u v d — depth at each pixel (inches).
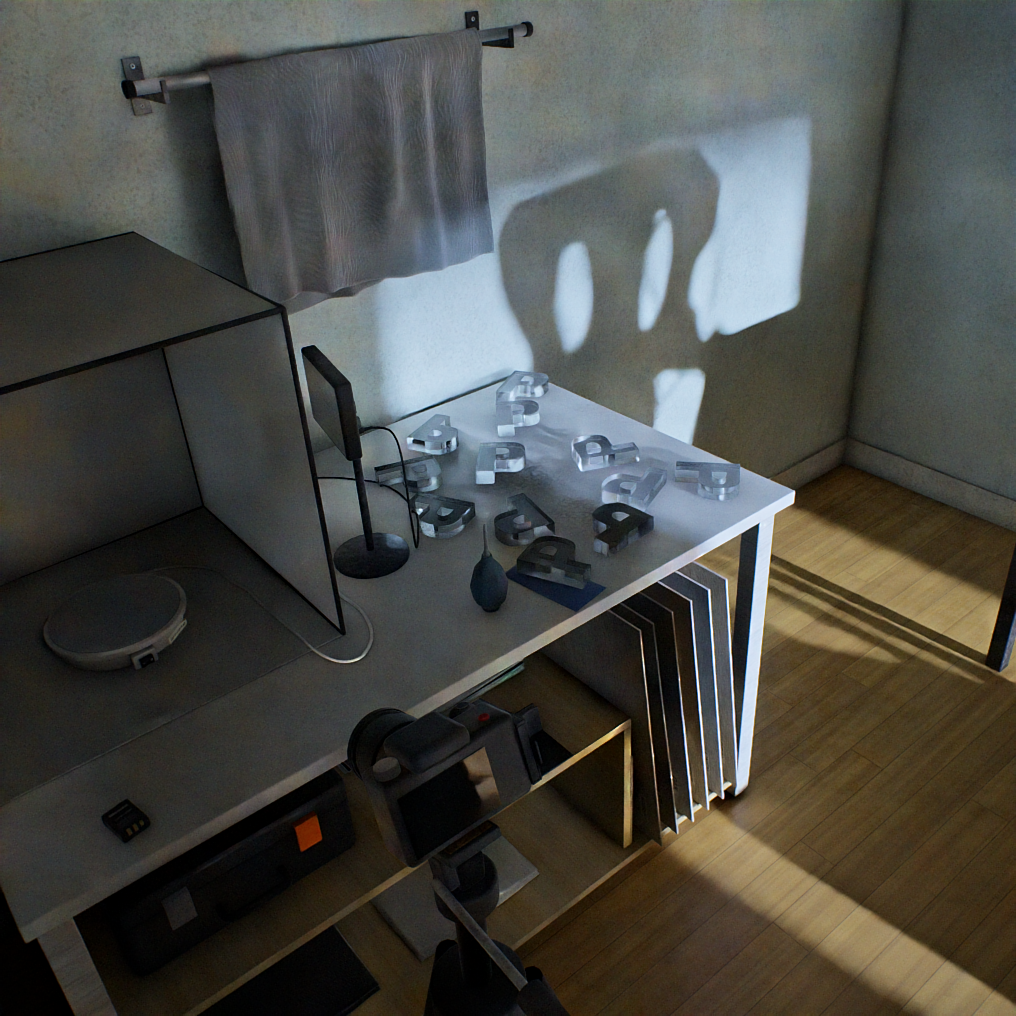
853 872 75.42
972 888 73.61
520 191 79.33
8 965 72.89
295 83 59.61
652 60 82.81
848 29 97.14
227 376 55.29
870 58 101.04
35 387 58.94
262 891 57.07
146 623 55.15
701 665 71.16
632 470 70.29
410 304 76.78
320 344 73.08
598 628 66.43
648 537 62.79
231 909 56.04
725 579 66.53
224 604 59.10
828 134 101.45
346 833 59.75
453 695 52.31
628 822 74.39
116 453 63.70
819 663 95.96
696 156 90.50
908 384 117.43
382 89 62.78
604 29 78.45
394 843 28.16
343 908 57.06
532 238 81.97
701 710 74.49
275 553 60.30
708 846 78.28
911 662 95.30
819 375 117.89
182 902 52.86
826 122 100.50
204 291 48.65
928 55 101.35
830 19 94.91
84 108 57.17
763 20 89.26
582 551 61.88
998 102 97.67
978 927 70.85
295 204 62.88
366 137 63.93
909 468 121.29
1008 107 97.10
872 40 100.13
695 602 67.56
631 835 75.47
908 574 107.42
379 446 75.82
